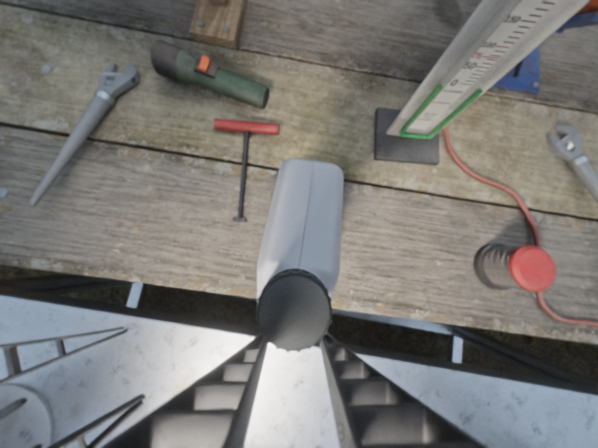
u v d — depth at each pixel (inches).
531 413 15.95
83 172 14.71
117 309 16.12
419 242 15.54
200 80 14.85
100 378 14.49
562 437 15.86
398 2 18.31
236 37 16.31
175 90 15.95
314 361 15.48
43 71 15.45
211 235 14.67
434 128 14.87
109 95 14.82
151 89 15.84
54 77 15.49
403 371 15.78
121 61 15.99
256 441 14.56
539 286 12.78
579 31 19.08
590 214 16.71
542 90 18.00
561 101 17.97
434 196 16.11
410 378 15.74
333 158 16.01
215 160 16.02
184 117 15.71
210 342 15.22
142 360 14.80
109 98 14.84
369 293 14.81
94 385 14.42
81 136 14.05
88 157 14.87
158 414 2.66
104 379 14.50
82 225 14.24
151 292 37.90
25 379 14.22
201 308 38.25
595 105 18.12
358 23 17.77
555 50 18.64
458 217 15.99
